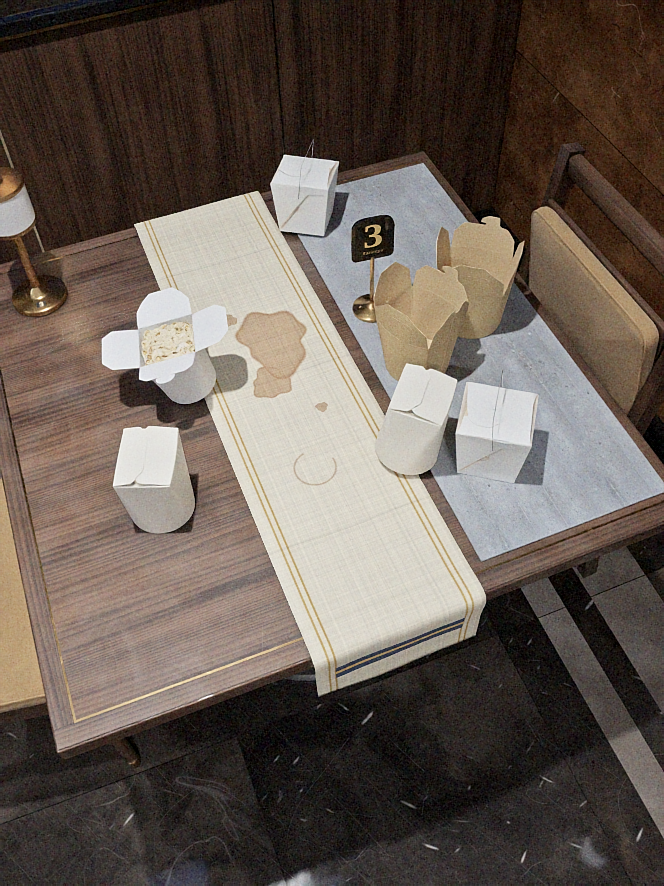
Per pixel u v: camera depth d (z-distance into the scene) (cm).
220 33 186.3
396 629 109.3
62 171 197.4
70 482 124.2
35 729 178.1
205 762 173.4
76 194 203.3
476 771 170.9
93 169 200.0
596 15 183.2
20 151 189.8
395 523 118.7
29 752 175.3
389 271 126.2
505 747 173.5
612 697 179.0
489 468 120.2
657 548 199.6
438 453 125.2
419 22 202.0
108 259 152.6
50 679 106.6
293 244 153.5
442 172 240.7
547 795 167.6
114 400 133.2
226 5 182.0
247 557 116.2
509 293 144.3
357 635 108.7
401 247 151.8
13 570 146.5
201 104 197.7
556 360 135.2
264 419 130.0
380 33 200.6
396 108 218.5
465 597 111.4
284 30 191.2
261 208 159.3
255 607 111.8
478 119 230.9
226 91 197.5
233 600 112.5
